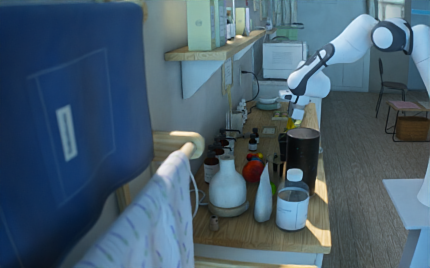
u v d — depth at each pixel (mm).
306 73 1255
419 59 962
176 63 1029
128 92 522
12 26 285
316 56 1221
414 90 6108
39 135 339
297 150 1007
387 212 2327
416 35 947
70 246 392
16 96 305
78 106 394
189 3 901
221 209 970
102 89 465
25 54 310
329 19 5752
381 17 5491
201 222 961
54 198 364
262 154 1348
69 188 390
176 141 630
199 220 971
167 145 637
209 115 1441
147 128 604
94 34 426
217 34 1005
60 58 362
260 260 894
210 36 919
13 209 294
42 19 327
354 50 1136
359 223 2242
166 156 645
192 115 1211
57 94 360
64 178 380
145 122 596
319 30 5860
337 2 5618
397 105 3603
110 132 498
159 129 927
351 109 4942
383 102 5287
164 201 458
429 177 1038
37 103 335
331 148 3568
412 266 1121
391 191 1165
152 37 849
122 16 488
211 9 916
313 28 5875
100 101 464
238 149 1466
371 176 2898
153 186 453
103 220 654
